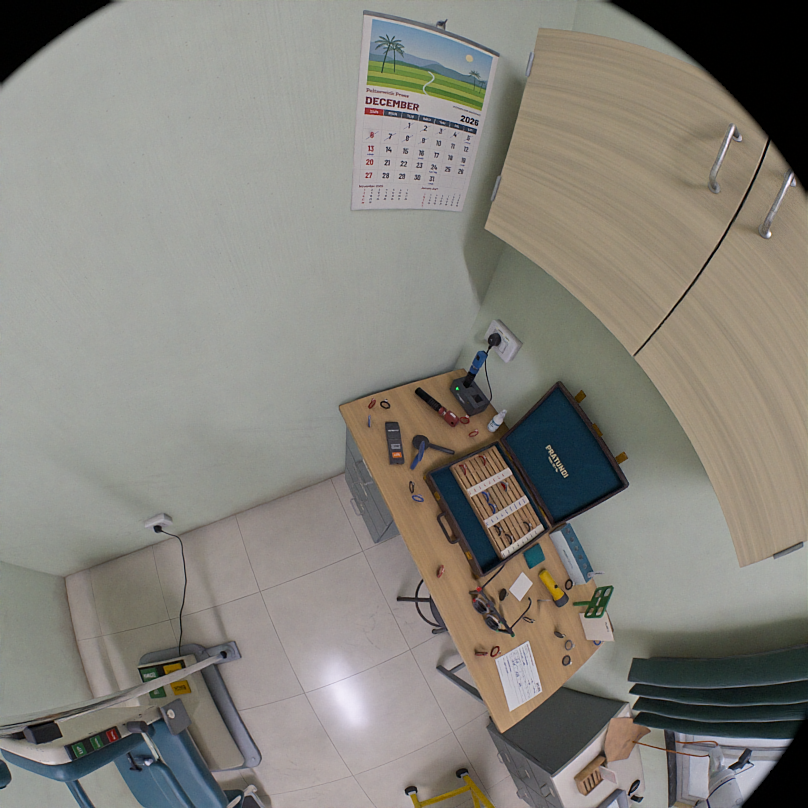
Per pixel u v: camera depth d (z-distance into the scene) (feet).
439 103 0.860
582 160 0.637
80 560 3.734
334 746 3.291
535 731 2.494
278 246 1.578
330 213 1.497
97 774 1.446
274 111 0.751
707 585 1.068
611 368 1.759
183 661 3.376
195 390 2.324
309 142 0.999
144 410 2.176
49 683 2.018
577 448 2.228
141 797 1.188
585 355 1.964
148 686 1.702
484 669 2.088
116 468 2.543
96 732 1.007
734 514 0.563
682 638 1.239
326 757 3.167
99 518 3.078
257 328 2.106
